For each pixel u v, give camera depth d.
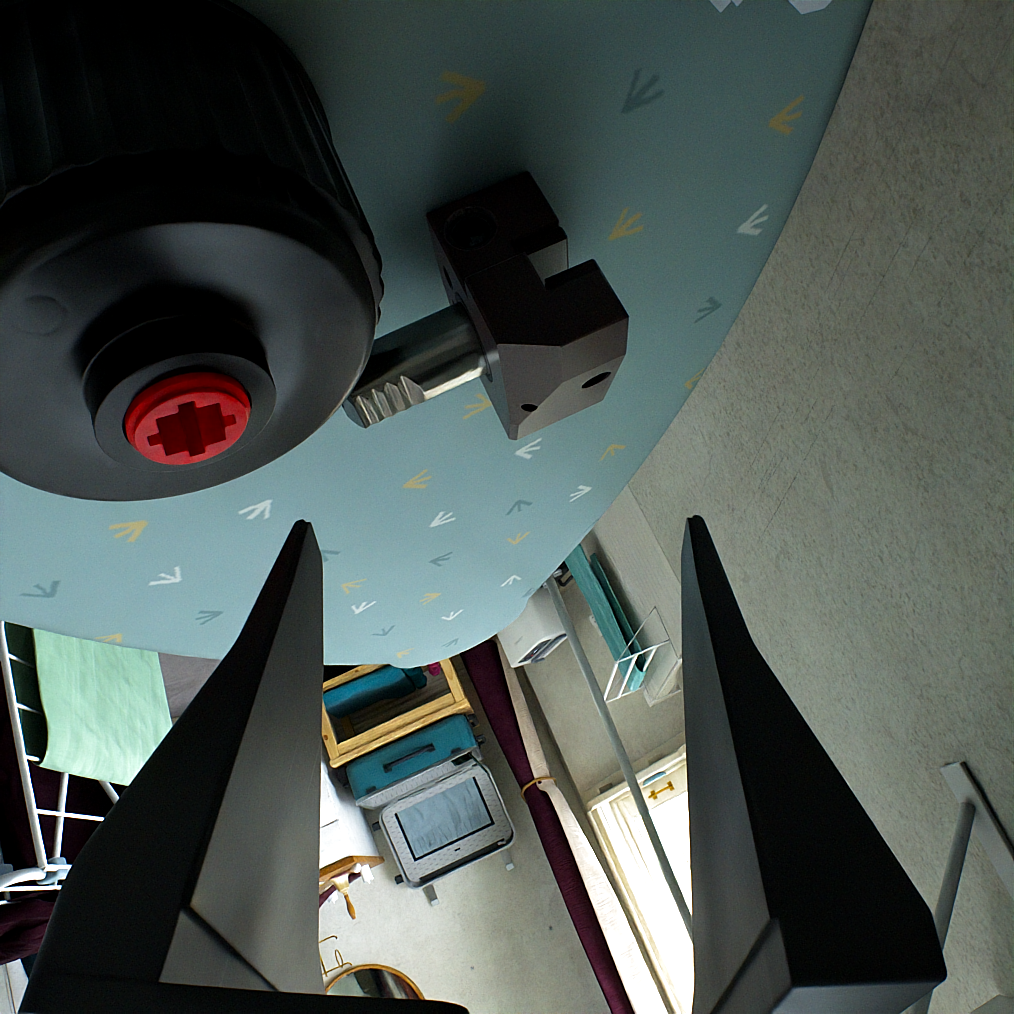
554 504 0.417
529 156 0.207
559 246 0.203
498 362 0.191
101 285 0.117
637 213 0.246
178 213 0.113
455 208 0.207
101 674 1.271
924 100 0.246
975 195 0.242
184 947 0.103
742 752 0.115
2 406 0.127
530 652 2.800
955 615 0.339
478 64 0.176
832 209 0.315
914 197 0.268
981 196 0.240
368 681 3.007
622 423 0.371
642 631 2.156
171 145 0.112
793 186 0.269
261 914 0.128
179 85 0.120
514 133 0.198
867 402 0.345
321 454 0.283
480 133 0.193
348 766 2.829
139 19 0.125
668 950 2.725
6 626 1.111
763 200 0.268
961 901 0.424
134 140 0.111
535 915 3.066
